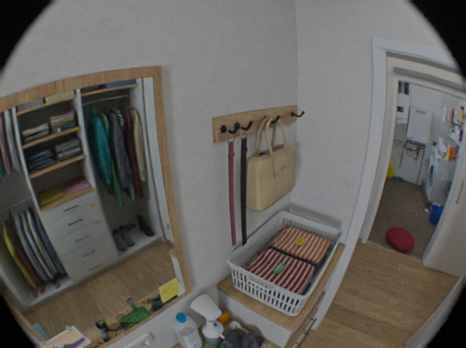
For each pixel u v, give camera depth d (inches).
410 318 52.35
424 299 57.41
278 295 31.63
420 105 132.65
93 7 11.87
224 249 36.12
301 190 49.25
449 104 111.10
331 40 32.93
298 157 47.08
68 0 9.78
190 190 27.13
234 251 36.13
